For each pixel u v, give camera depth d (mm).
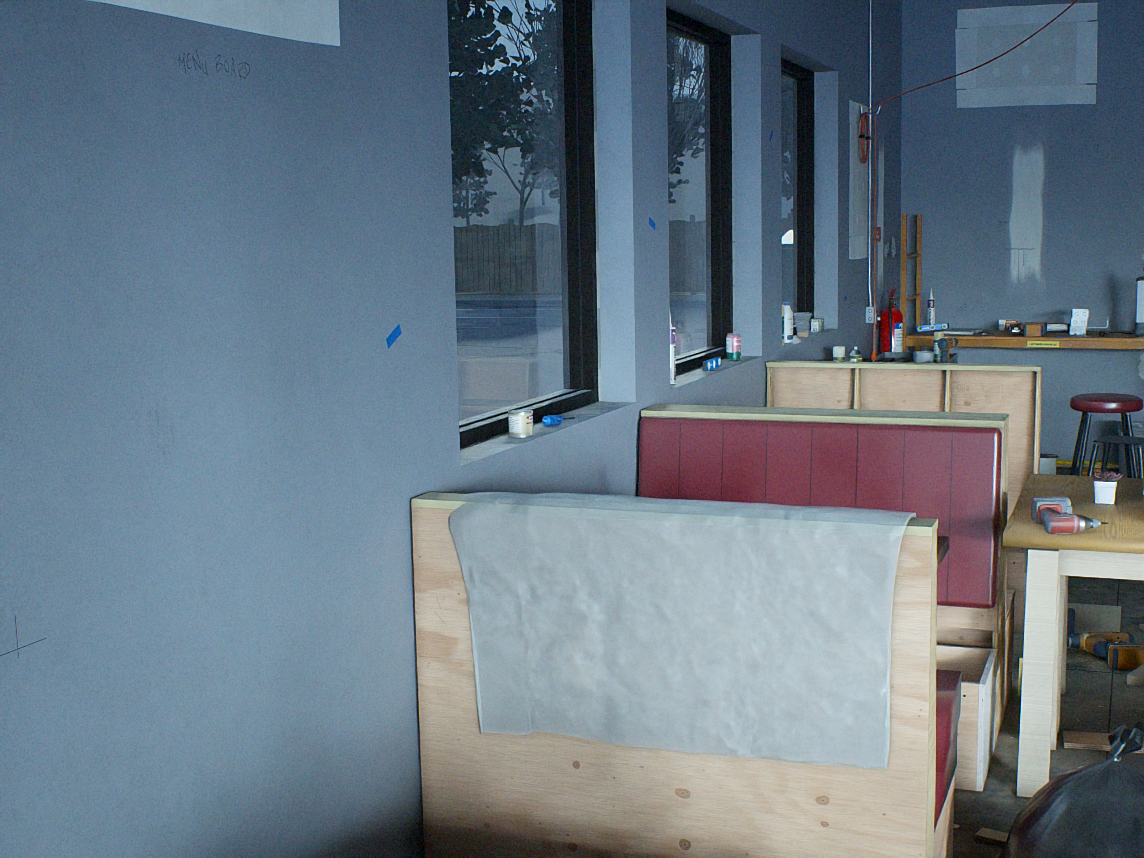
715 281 6695
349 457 3230
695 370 6109
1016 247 10153
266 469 2923
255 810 2921
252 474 2877
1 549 2238
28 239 2271
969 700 4344
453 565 3467
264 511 2921
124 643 2523
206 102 2693
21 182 2252
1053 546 4190
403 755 3515
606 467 4795
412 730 3555
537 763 3457
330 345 3139
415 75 3460
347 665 3250
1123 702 5135
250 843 2907
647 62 5055
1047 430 10243
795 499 4835
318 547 3119
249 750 2895
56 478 2350
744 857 3295
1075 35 9822
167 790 2648
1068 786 3272
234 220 2791
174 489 2643
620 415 4908
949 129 10211
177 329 2636
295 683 3049
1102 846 3135
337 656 3208
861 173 8925
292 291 2991
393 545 3435
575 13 4888
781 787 3240
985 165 10155
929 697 3100
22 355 2268
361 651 3308
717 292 6699
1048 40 9890
